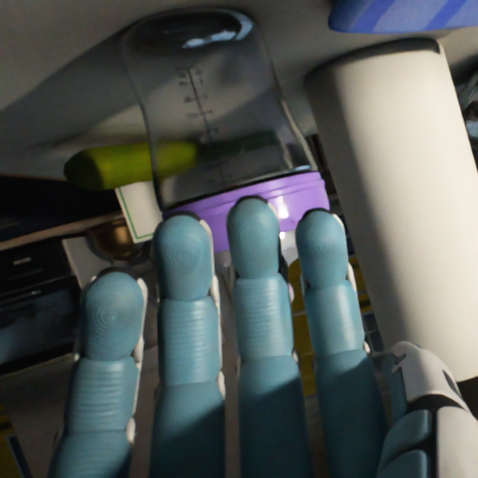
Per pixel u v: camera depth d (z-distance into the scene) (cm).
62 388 246.9
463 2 24.8
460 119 38.1
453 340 35.9
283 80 36.0
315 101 36.5
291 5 23.1
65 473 9.6
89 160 34.9
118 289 9.9
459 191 36.0
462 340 35.9
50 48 20.4
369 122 34.3
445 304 35.6
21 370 191.3
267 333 13.3
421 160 34.7
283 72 33.9
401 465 7.9
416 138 34.5
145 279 258.1
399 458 8.2
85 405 10.3
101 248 199.3
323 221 12.8
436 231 35.1
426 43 35.5
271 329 13.4
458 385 299.6
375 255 36.5
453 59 46.0
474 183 37.7
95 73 24.4
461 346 36.0
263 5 22.2
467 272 36.0
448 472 7.5
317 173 23.4
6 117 27.0
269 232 12.6
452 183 35.7
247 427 12.0
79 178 34.5
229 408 270.3
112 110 31.3
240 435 12.1
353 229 37.8
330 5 24.4
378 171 34.7
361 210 36.2
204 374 12.3
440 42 38.2
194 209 19.9
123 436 10.6
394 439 8.9
